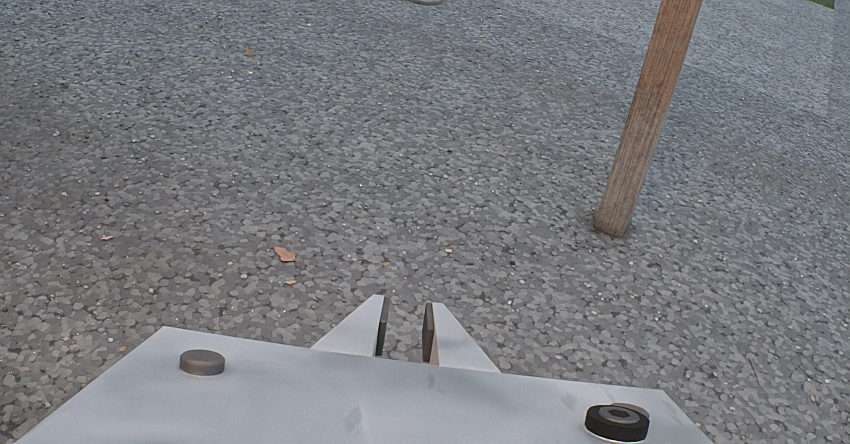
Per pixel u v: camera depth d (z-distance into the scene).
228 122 2.380
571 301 1.872
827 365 1.784
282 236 1.928
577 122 2.730
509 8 3.741
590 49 3.416
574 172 2.421
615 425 0.091
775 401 1.655
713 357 1.761
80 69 2.566
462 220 2.103
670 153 2.644
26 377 1.411
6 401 1.351
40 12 2.974
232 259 1.823
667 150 2.660
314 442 0.079
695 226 2.254
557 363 1.680
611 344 1.757
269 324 1.657
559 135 2.626
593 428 0.093
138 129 2.271
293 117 2.464
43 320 1.544
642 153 1.984
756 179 2.584
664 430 0.096
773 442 1.545
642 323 1.836
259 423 0.082
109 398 0.082
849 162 2.857
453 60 3.055
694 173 2.545
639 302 1.905
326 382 0.099
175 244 1.838
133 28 2.926
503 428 0.091
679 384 1.670
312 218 2.012
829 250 2.255
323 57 2.904
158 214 1.928
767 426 1.585
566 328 1.784
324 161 2.261
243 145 2.275
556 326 1.785
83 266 1.716
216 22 3.075
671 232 2.205
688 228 2.238
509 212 2.170
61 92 2.408
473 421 0.092
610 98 2.972
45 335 1.515
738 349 1.797
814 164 2.777
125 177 2.046
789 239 2.274
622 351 1.741
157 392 0.086
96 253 1.762
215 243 1.864
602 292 1.919
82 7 3.064
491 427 0.091
